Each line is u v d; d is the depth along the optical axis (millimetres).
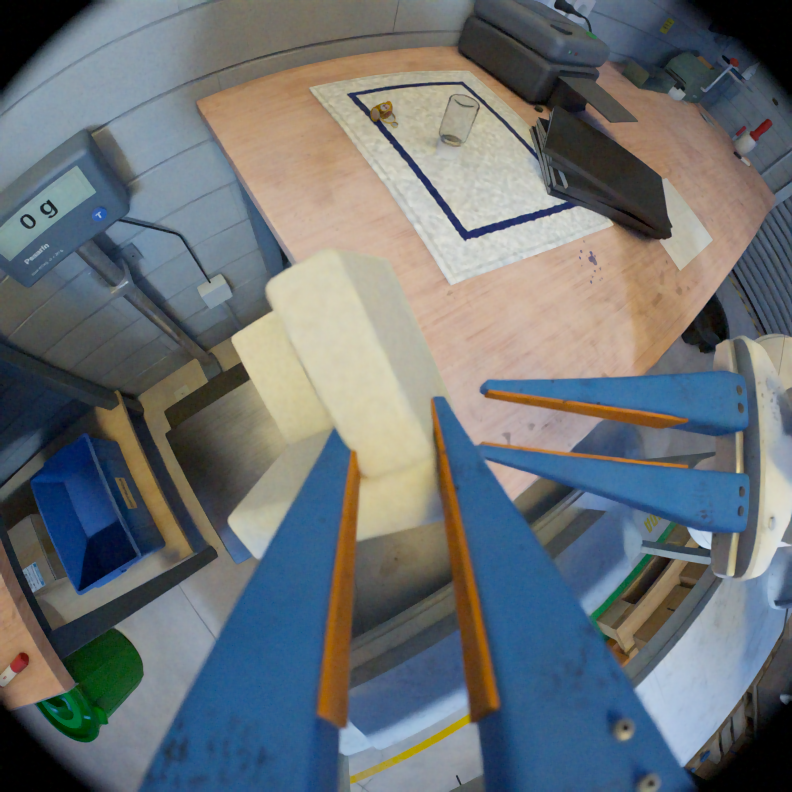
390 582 1100
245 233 781
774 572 346
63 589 739
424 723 721
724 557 100
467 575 52
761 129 607
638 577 1206
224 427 1049
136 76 279
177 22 239
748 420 103
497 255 377
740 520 93
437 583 1120
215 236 723
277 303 74
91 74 224
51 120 236
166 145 430
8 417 620
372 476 87
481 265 370
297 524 62
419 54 481
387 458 84
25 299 445
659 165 526
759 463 96
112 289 548
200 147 482
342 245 356
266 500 104
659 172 517
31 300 460
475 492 69
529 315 371
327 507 66
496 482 71
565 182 385
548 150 368
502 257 378
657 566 1229
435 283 361
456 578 61
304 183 368
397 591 1096
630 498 103
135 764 703
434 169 395
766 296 1659
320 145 386
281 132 384
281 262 870
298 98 405
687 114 709
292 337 77
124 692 692
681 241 468
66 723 441
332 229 358
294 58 412
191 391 1133
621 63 711
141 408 1065
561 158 370
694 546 1148
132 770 684
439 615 895
